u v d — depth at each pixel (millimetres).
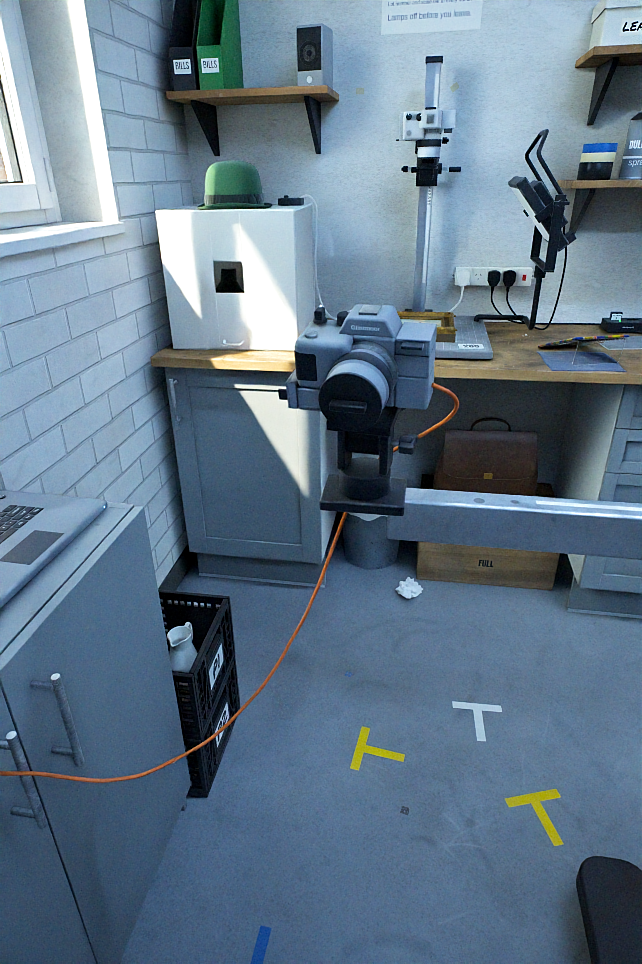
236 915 1274
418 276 2075
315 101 1899
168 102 1947
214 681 1488
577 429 2155
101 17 1540
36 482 1400
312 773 1569
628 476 1798
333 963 1194
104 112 1581
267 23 1913
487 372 1685
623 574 1960
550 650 1955
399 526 723
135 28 1711
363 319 611
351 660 1928
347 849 1393
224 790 1530
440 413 2398
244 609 2162
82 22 1481
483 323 2043
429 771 1569
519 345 1896
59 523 1010
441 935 1235
